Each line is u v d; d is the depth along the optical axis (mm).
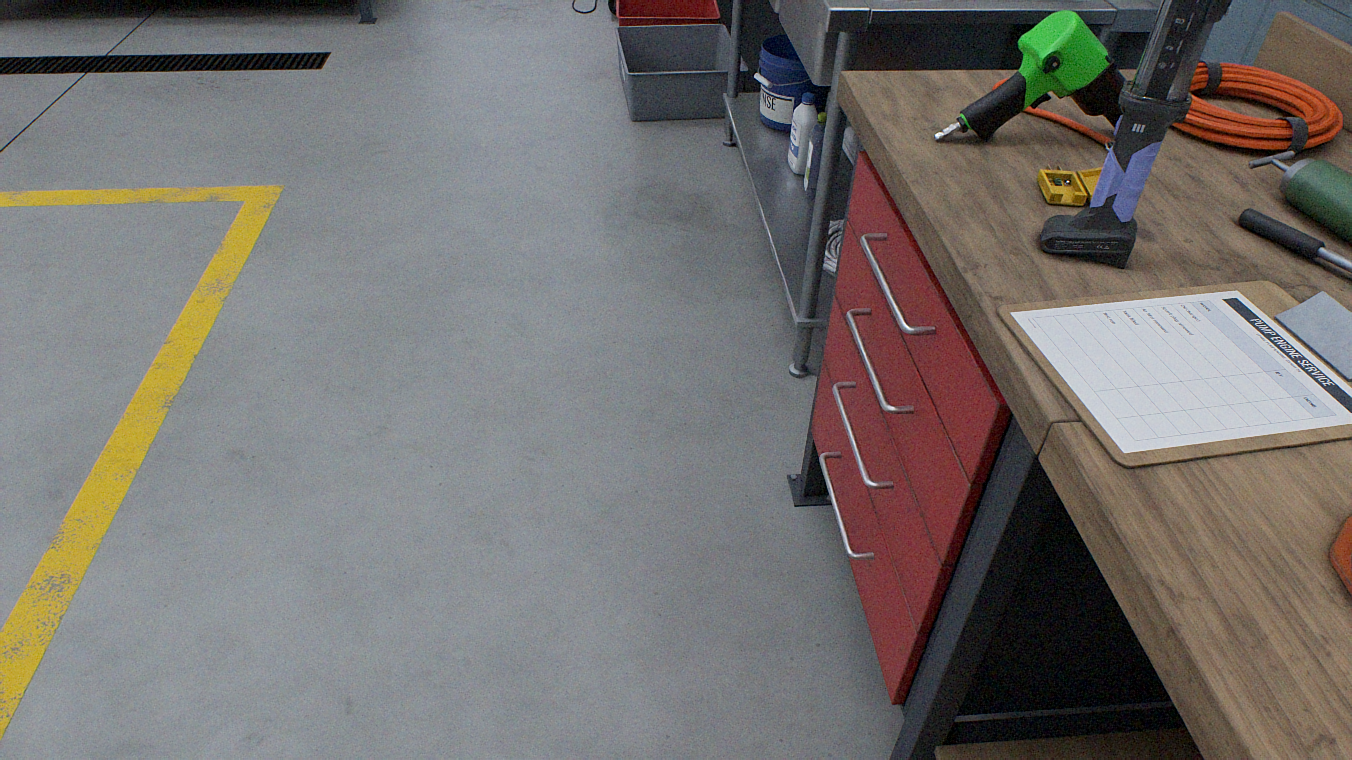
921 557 1150
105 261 2546
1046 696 1283
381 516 1837
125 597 1670
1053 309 882
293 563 1740
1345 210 983
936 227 1008
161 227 2694
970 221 1020
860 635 1641
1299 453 736
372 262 2567
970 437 983
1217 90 1314
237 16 4159
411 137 3200
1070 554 1063
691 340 2314
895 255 1209
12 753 1434
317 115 3330
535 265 2572
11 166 2979
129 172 2960
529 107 3420
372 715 1500
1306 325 855
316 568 1732
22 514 1819
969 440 986
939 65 2075
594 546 1788
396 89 3530
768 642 1626
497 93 3517
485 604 1676
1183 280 935
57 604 1654
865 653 1612
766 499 1894
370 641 1610
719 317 2394
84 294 2419
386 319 2358
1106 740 1261
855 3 1621
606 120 3342
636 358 2252
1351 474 719
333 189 2895
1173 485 706
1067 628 1169
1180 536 665
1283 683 572
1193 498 695
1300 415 767
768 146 2792
